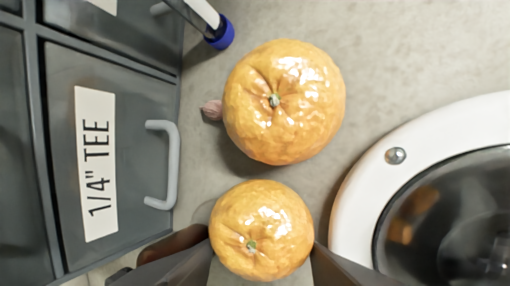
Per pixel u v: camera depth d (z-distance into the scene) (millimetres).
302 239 109
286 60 85
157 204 167
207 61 161
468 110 79
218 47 148
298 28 122
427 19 90
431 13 89
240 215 113
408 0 92
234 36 145
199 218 200
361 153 120
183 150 194
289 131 93
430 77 95
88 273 378
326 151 131
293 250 109
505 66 79
